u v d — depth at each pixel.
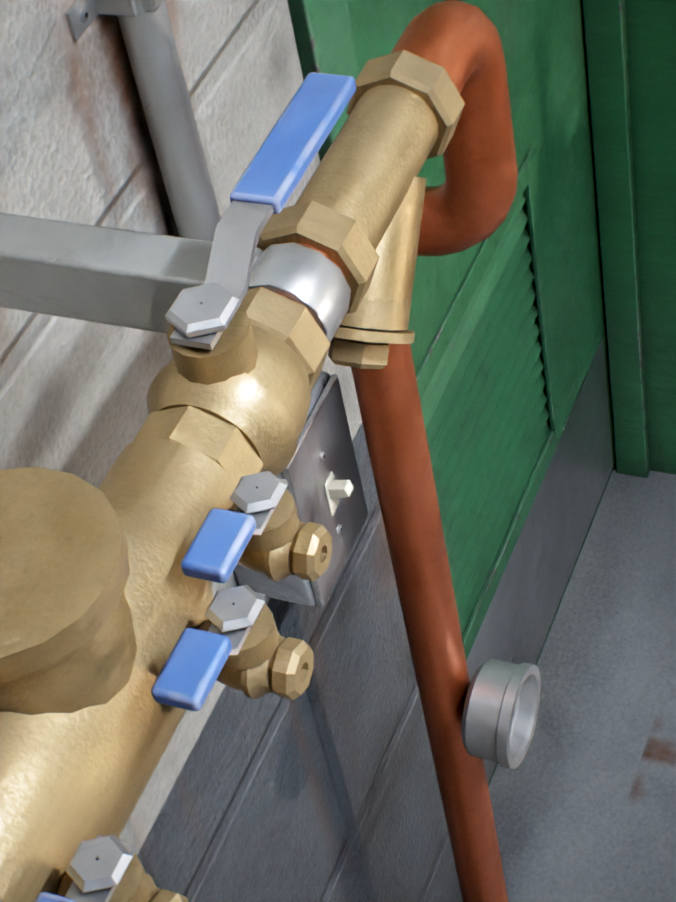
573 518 2.443
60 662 0.512
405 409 0.980
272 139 0.653
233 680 0.557
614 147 2.204
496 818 2.261
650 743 2.299
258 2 0.961
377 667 1.311
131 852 0.496
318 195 0.691
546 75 2.007
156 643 0.550
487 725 1.143
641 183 2.249
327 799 1.261
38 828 0.507
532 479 2.221
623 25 2.081
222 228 0.626
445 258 1.802
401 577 1.081
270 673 0.553
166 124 0.849
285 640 0.558
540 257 2.088
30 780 0.511
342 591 1.220
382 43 1.561
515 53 1.895
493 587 2.136
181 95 0.843
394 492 1.023
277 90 1.000
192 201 0.881
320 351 0.653
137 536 0.566
